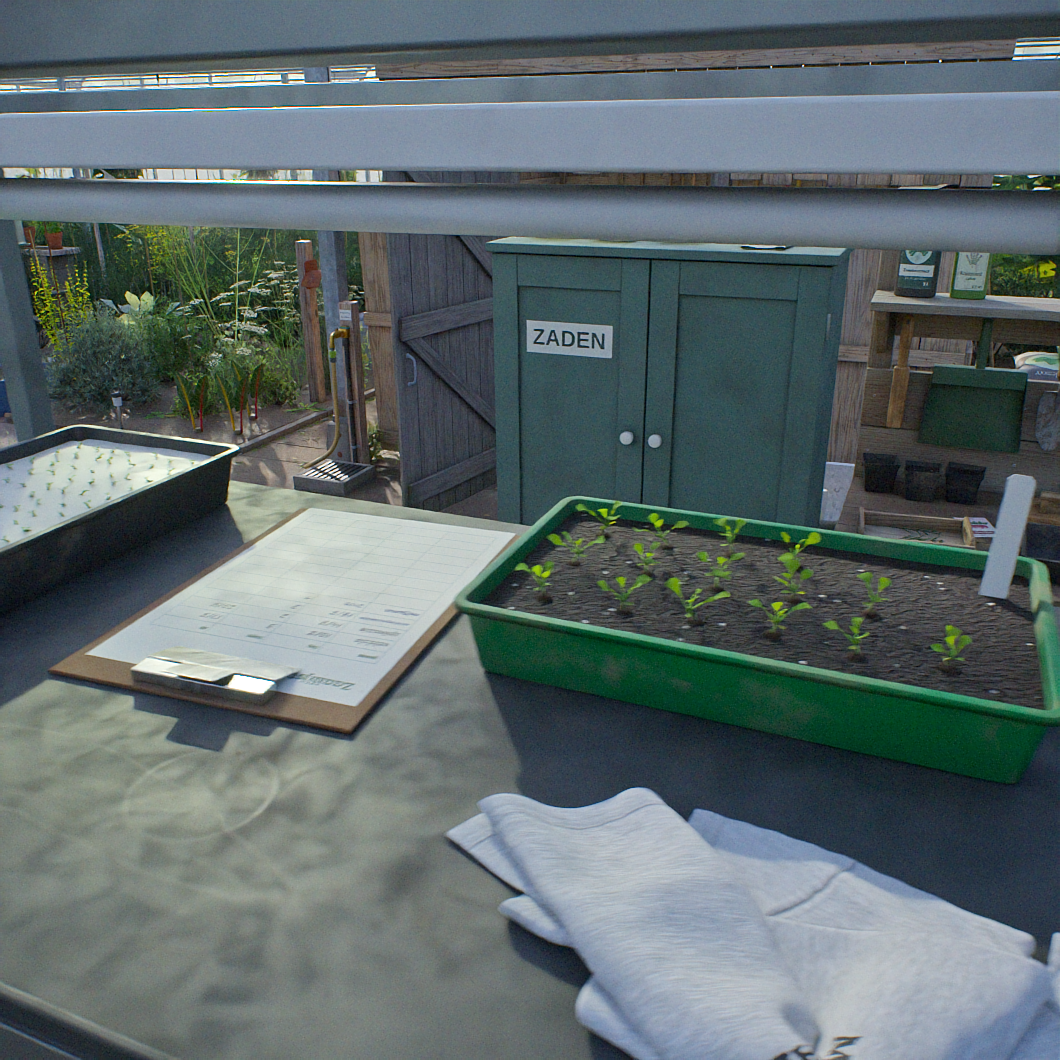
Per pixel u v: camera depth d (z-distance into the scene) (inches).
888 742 21.59
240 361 260.74
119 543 32.49
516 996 15.93
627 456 84.63
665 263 77.42
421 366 174.17
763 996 14.26
